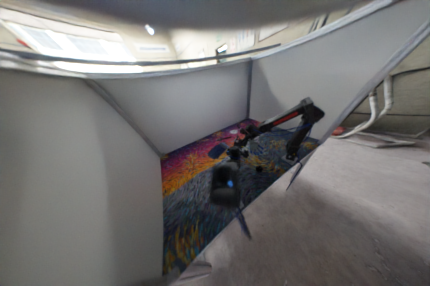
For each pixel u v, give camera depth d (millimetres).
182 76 841
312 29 1976
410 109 1676
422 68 1535
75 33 7829
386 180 1277
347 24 631
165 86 813
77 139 380
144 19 82
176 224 549
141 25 93
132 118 803
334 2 176
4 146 265
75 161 337
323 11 195
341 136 1806
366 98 1831
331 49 684
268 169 729
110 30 7562
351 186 1243
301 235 963
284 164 745
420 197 1156
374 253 899
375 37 594
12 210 231
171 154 1067
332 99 749
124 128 687
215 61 4470
